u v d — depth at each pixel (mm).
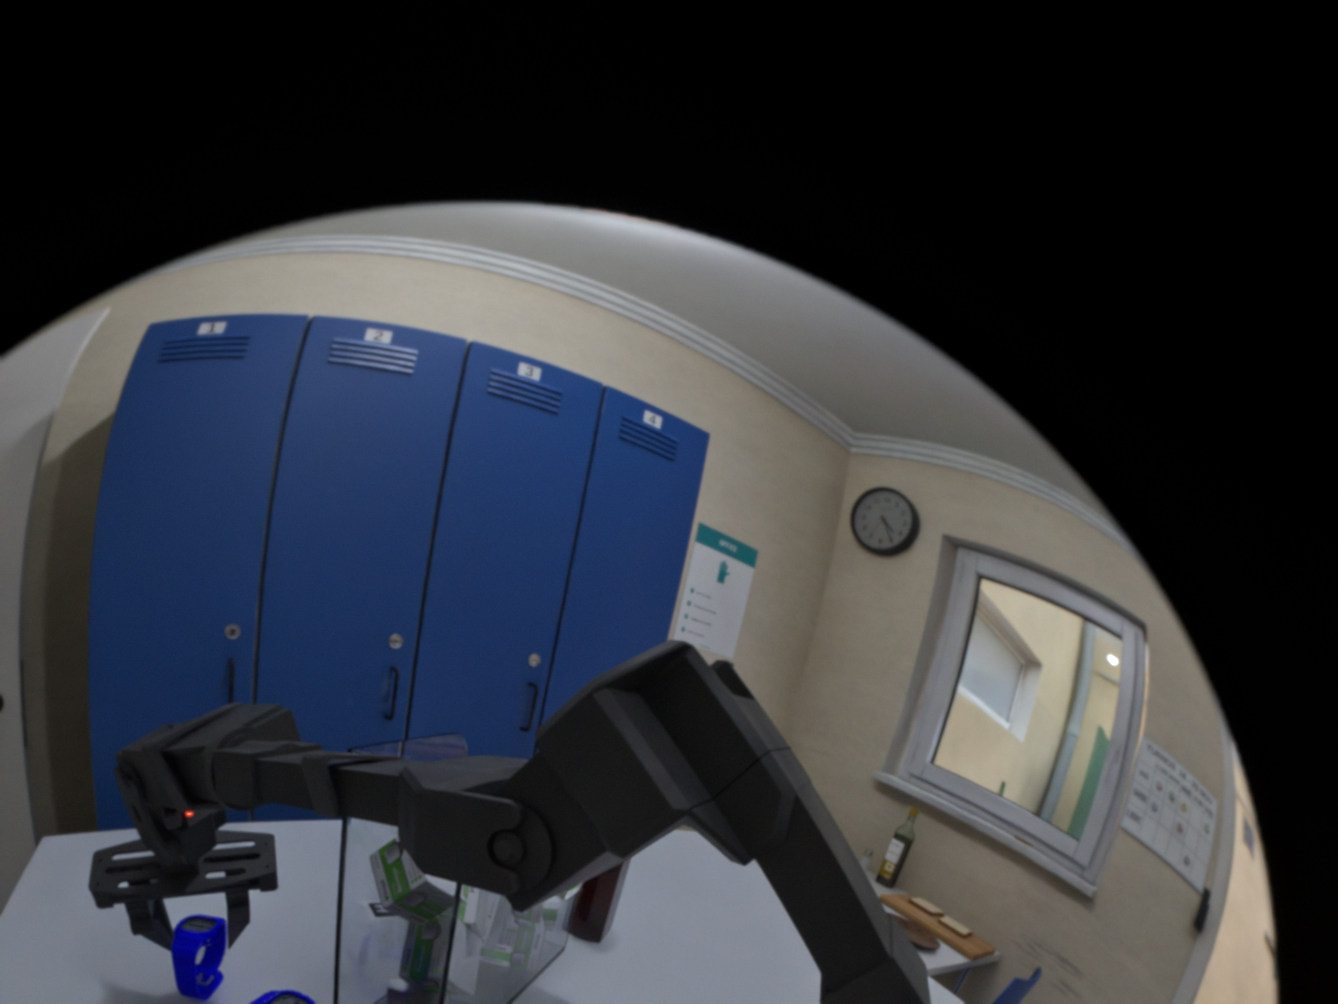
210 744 285
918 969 158
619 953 755
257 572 849
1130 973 1114
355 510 844
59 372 479
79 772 1301
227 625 882
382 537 892
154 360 510
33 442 587
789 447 1415
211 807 319
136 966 570
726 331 953
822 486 1548
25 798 1011
